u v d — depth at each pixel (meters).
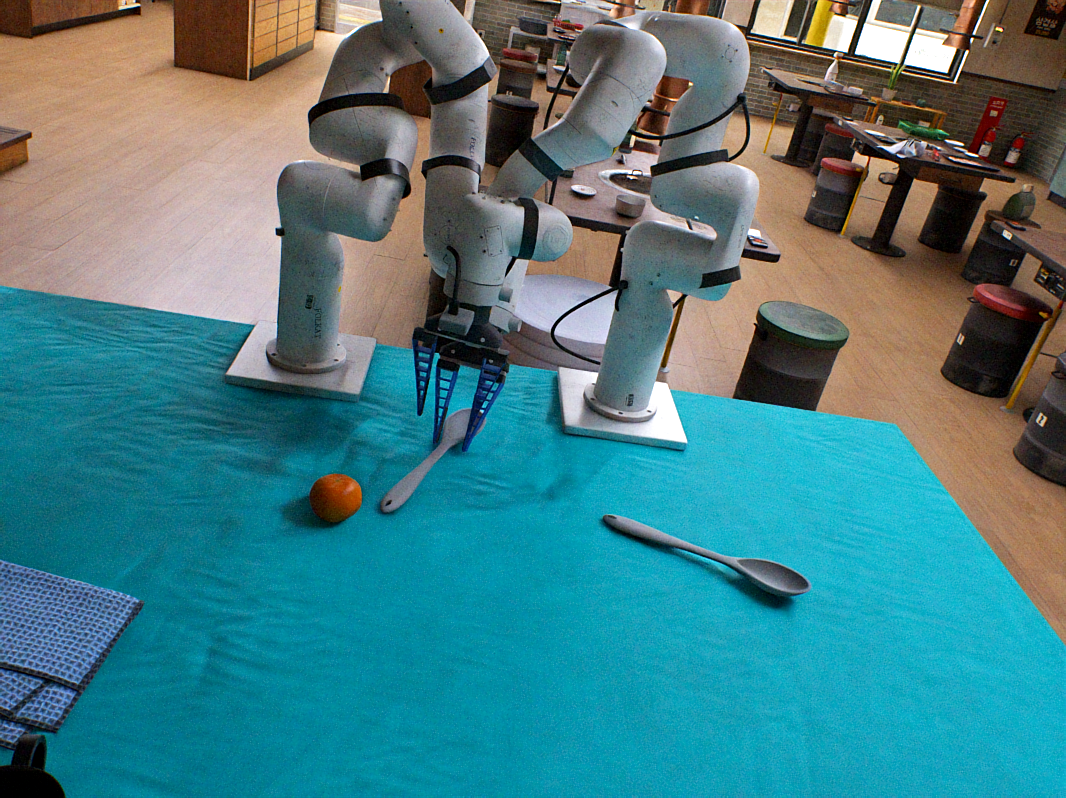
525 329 2.668
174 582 0.936
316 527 1.059
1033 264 6.451
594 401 1.422
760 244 2.890
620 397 1.400
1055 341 4.932
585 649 0.962
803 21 10.043
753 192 1.244
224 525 1.031
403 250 4.287
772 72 8.147
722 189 1.240
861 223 6.585
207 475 1.108
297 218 1.250
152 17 8.734
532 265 4.440
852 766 0.886
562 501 1.203
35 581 0.878
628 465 1.318
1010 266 5.554
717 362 3.797
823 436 1.522
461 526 1.113
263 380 1.309
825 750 0.898
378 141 1.235
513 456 1.281
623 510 1.211
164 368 1.316
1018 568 2.798
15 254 3.452
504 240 1.090
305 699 0.835
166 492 1.064
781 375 3.138
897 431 1.595
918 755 0.916
